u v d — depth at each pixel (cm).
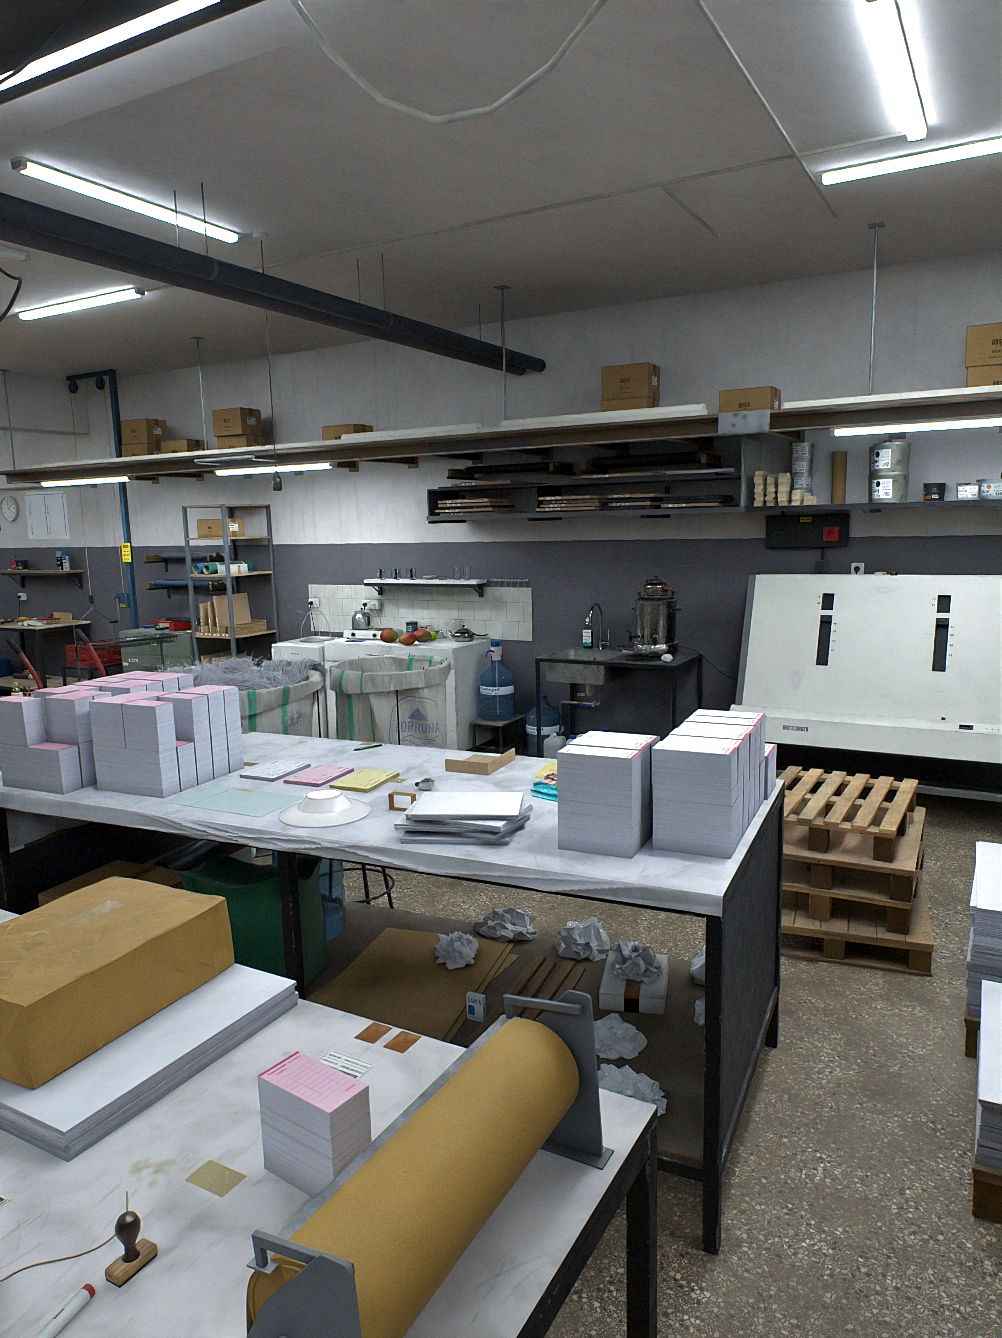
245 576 857.7
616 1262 227.2
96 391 916.3
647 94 325.1
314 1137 125.0
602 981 303.2
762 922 280.2
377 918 370.0
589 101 329.4
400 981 316.3
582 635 698.8
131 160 371.5
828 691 564.9
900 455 534.8
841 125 355.3
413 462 744.9
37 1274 115.5
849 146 372.4
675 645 633.6
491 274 557.4
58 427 900.0
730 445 622.9
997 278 534.0
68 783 309.5
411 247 498.6
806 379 593.0
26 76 241.8
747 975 258.5
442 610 756.0
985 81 321.8
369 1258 92.8
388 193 416.1
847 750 547.1
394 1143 108.0
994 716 520.0
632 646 680.4
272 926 308.9
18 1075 146.1
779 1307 213.2
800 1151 265.1
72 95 261.5
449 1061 158.8
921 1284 218.5
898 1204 243.9
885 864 368.2
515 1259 115.9
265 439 820.1
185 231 462.0
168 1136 141.1
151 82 255.1
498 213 447.0
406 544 764.1
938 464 563.8
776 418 516.9
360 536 785.8
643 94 325.0
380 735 553.4
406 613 774.1
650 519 658.4
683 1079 259.1
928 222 478.2
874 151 381.9
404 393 742.1
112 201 405.9
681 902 216.8
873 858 372.7
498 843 249.8
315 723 768.2
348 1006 300.6
